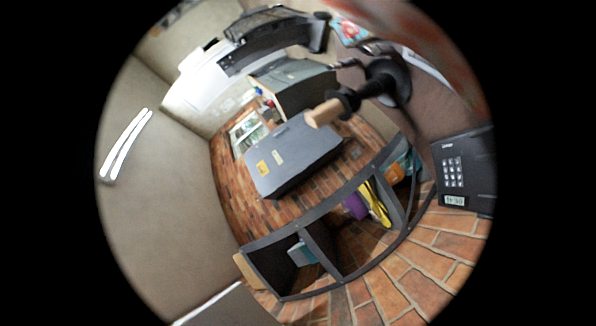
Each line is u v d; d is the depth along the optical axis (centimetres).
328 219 103.9
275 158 105.5
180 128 109.8
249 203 128.8
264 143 113.8
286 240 80.2
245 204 129.7
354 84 29.5
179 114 98.3
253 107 180.6
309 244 31.9
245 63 63.5
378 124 101.8
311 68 89.7
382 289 11.0
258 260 40.3
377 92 16.2
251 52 56.8
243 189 136.1
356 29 7.9
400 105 17.9
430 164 16.5
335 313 11.1
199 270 42.0
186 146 116.6
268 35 45.0
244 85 148.8
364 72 20.6
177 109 89.2
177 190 73.5
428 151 15.9
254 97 185.0
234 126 192.8
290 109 112.2
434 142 12.1
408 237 20.9
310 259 38.1
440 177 11.6
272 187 98.4
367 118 113.8
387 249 23.0
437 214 14.1
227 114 177.8
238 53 50.0
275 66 126.9
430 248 9.0
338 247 61.1
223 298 9.4
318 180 117.5
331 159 119.6
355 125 123.9
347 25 8.1
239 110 189.4
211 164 169.3
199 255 54.4
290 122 113.6
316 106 128.6
